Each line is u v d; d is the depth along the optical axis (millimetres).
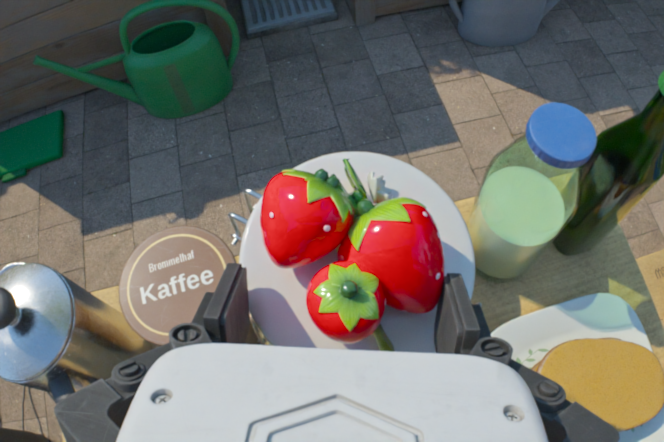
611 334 480
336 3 1741
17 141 1550
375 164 226
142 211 1437
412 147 1467
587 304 487
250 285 207
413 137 1481
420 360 128
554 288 512
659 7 1691
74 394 138
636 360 431
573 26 1649
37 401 1217
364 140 1487
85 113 1613
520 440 104
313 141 1496
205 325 163
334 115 1530
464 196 1392
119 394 142
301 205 178
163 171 1488
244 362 125
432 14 1693
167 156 1510
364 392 116
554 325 485
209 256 410
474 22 1536
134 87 1451
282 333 202
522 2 1433
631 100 1502
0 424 1191
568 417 136
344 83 1580
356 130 1503
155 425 105
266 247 193
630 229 1318
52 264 1385
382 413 110
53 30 1355
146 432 103
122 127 1572
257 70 1627
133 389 143
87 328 376
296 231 180
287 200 179
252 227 214
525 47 1611
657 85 1526
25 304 350
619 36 1624
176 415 108
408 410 111
